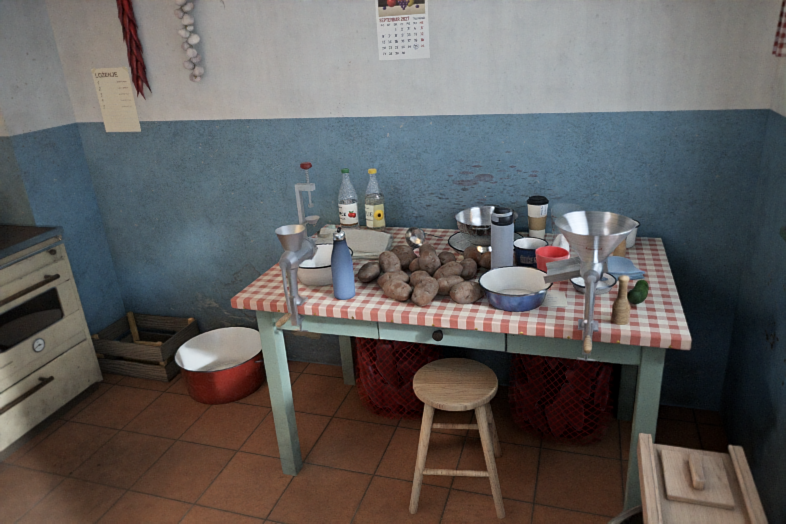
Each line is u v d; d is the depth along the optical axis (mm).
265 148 2653
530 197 2248
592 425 2299
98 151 2947
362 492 2159
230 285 3009
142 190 2954
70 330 2689
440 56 2272
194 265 3032
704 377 2428
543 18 2114
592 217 1618
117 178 2974
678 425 2397
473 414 2549
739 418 2153
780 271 1804
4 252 2352
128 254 3142
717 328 2337
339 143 2535
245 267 2937
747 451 2033
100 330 3143
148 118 2784
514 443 2357
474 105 2302
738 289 2257
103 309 3155
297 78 2483
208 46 2553
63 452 2483
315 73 2451
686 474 1398
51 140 2791
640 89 2104
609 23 2057
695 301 2324
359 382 2662
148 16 2587
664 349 1624
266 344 2056
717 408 2460
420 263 1961
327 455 2360
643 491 1367
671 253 2283
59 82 2816
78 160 2946
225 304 3066
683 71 2043
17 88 2611
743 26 1943
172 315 3210
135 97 2763
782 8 1496
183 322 3152
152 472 2332
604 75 2123
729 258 2225
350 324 1934
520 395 2368
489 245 2175
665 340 1552
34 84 2690
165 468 2349
